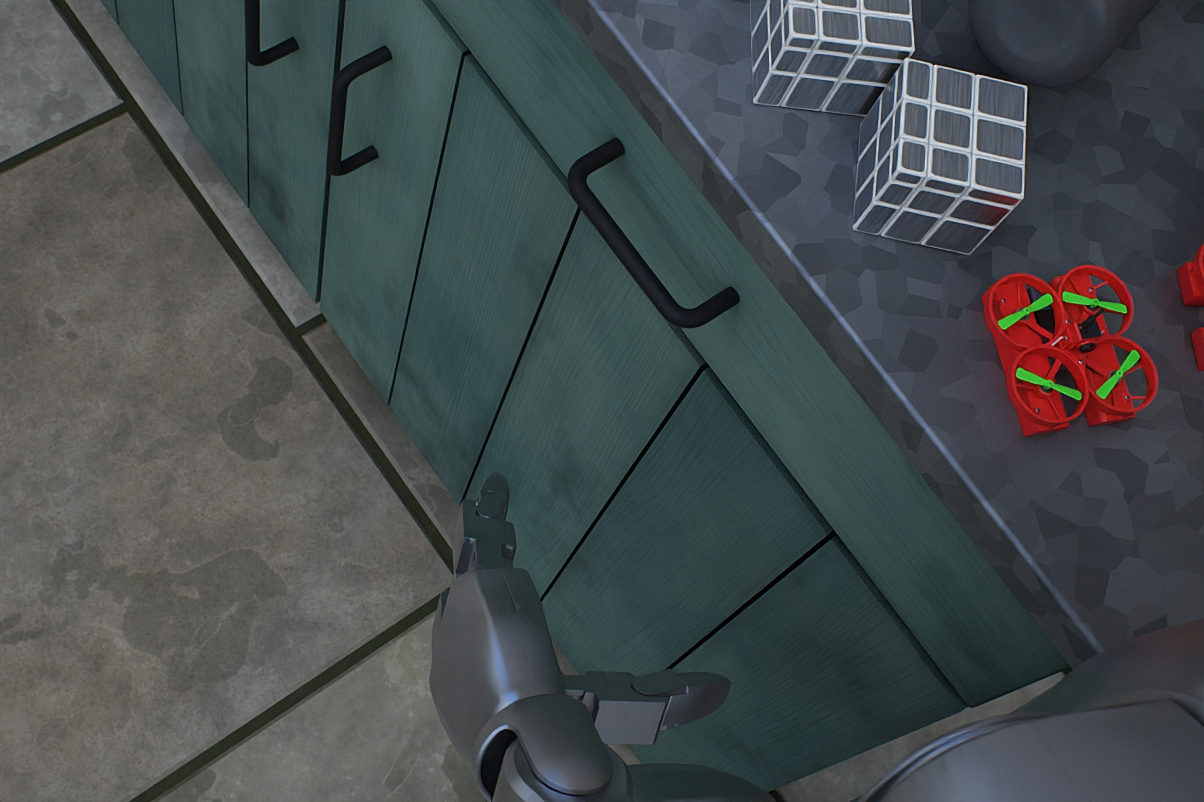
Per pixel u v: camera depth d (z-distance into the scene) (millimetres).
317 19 1099
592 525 1192
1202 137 777
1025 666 767
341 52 1094
